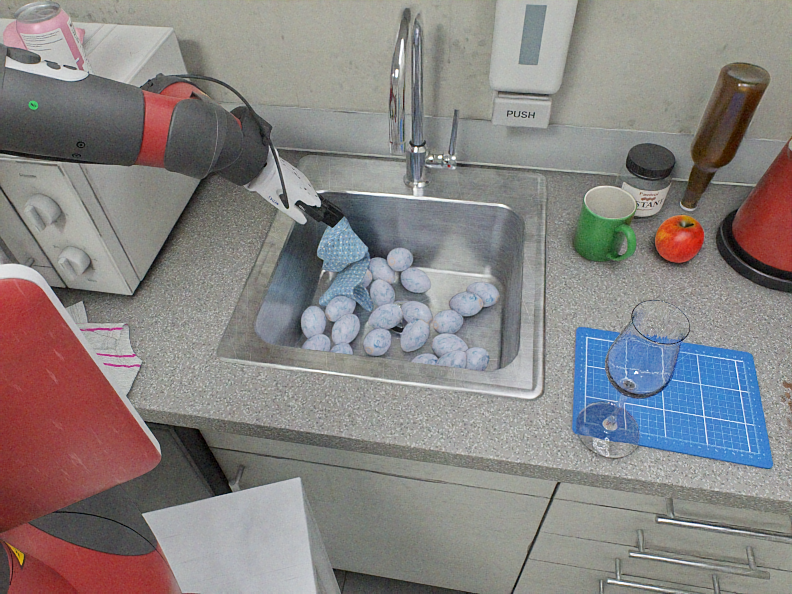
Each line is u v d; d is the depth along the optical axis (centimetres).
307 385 84.4
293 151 119.7
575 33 94.4
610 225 91.1
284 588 67.3
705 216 103.8
